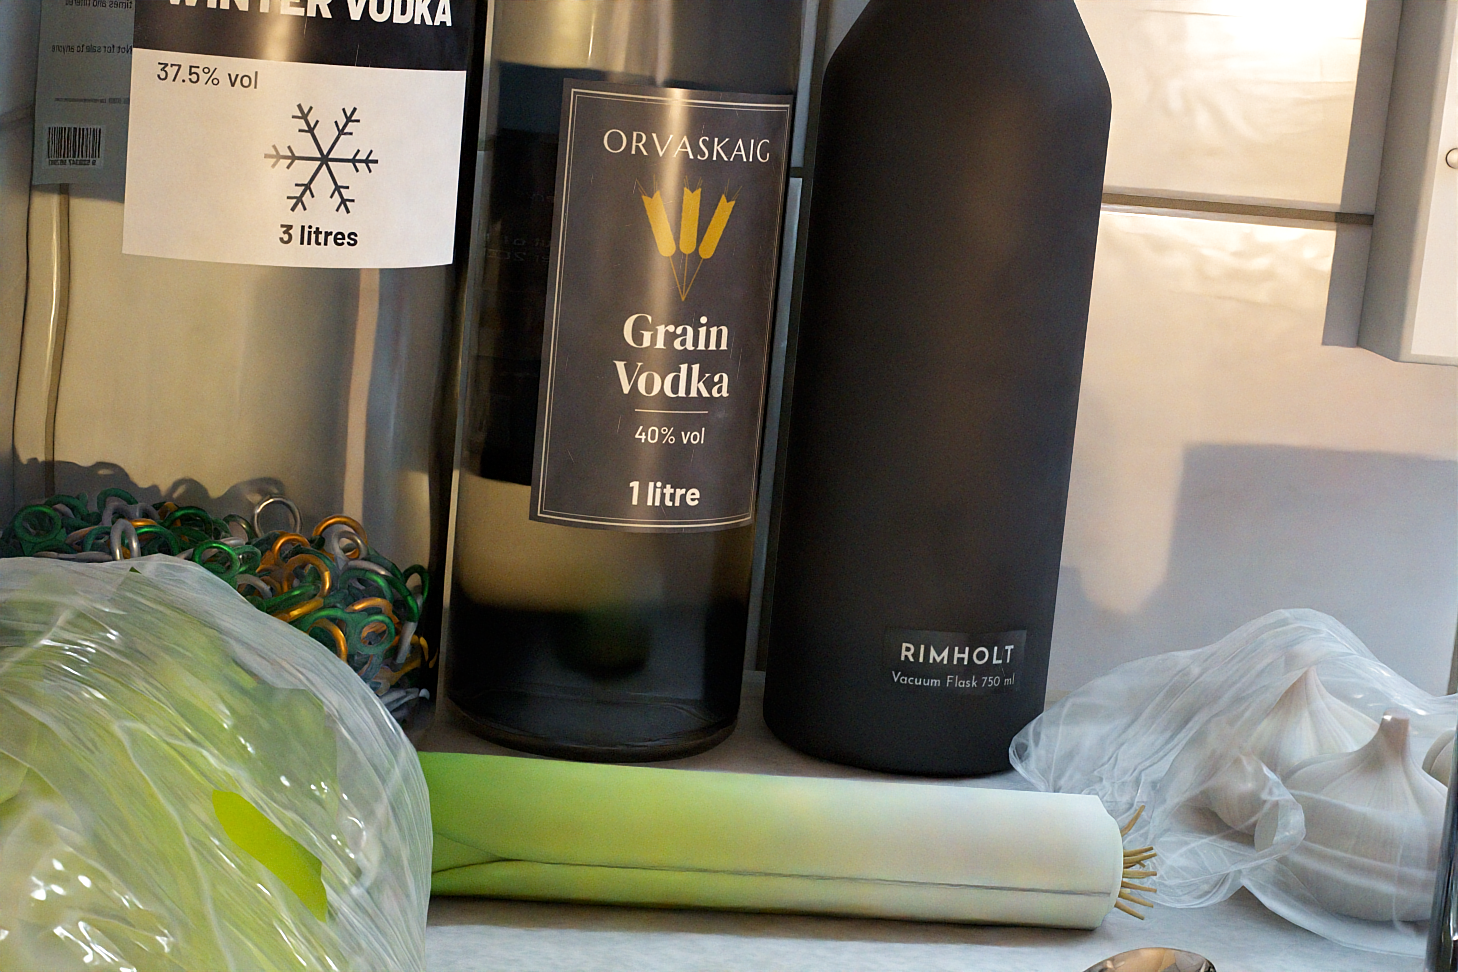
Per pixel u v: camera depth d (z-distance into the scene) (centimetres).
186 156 65.2
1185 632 84.2
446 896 62.8
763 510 82.2
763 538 82.4
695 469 73.1
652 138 71.0
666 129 71.0
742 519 74.8
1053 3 73.7
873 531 74.4
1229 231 82.2
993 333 73.3
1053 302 74.0
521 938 60.6
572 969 59.0
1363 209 82.5
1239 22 81.1
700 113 71.2
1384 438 83.8
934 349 73.3
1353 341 83.2
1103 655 84.1
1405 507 84.3
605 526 72.7
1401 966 64.1
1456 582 84.9
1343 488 84.0
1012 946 63.0
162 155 65.2
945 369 73.3
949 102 72.2
